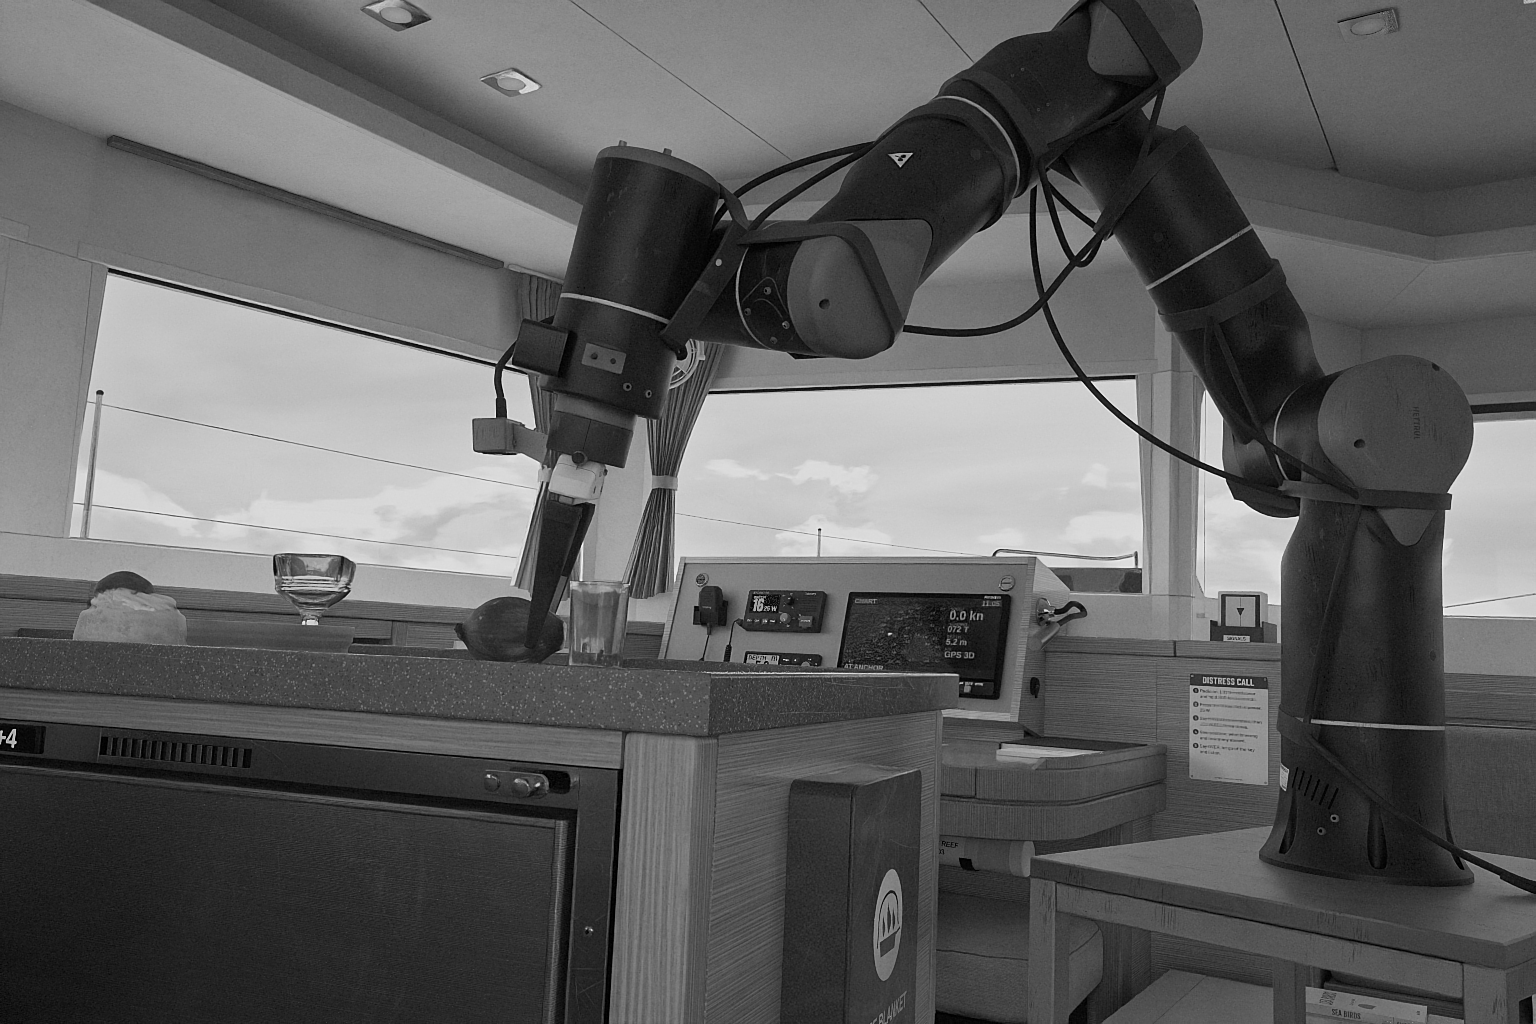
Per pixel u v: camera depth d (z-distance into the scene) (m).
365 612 2.397
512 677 0.733
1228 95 2.373
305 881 0.769
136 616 0.946
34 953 0.840
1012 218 2.599
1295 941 0.864
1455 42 2.161
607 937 0.703
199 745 0.824
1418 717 1.008
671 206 0.919
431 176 2.514
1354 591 1.024
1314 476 1.013
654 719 0.696
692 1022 0.694
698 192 0.930
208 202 2.554
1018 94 0.986
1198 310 1.113
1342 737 1.016
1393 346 3.275
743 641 2.967
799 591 2.919
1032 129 0.977
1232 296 1.100
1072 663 2.680
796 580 2.959
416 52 2.254
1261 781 2.458
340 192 2.631
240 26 2.141
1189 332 1.139
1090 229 2.644
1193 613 2.827
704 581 3.087
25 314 2.278
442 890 0.733
